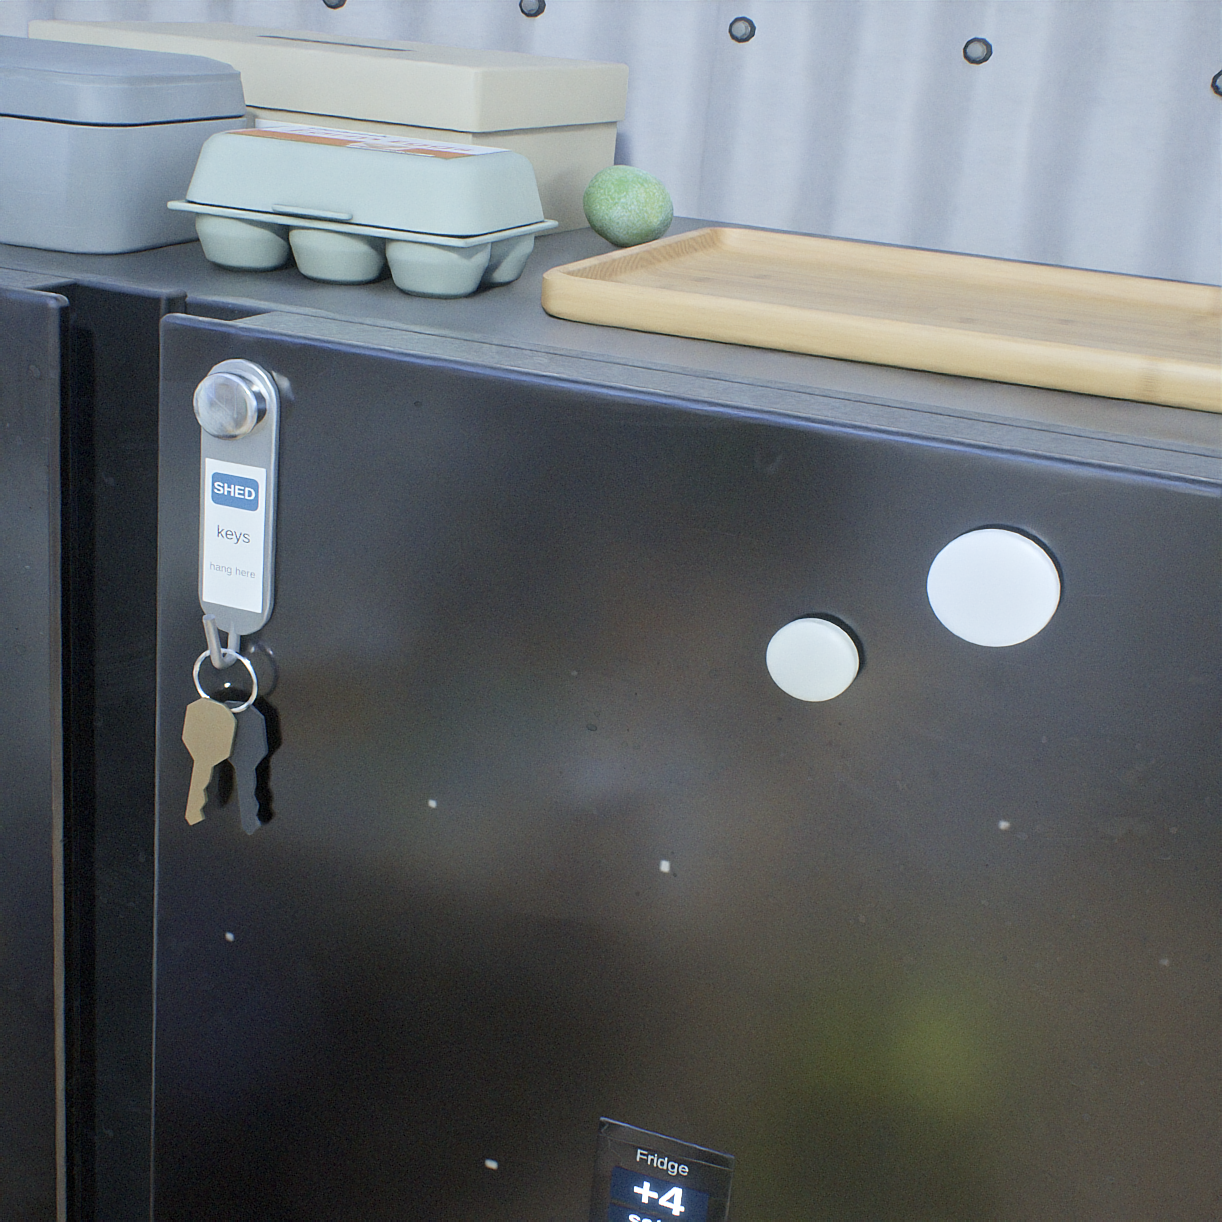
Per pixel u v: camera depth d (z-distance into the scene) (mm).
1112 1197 708
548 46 1366
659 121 1356
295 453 748
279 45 1137
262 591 768
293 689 781
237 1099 857
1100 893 675
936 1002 712
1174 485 626
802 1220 762
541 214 989
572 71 1157
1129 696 651
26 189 978
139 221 997
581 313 905
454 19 1389
